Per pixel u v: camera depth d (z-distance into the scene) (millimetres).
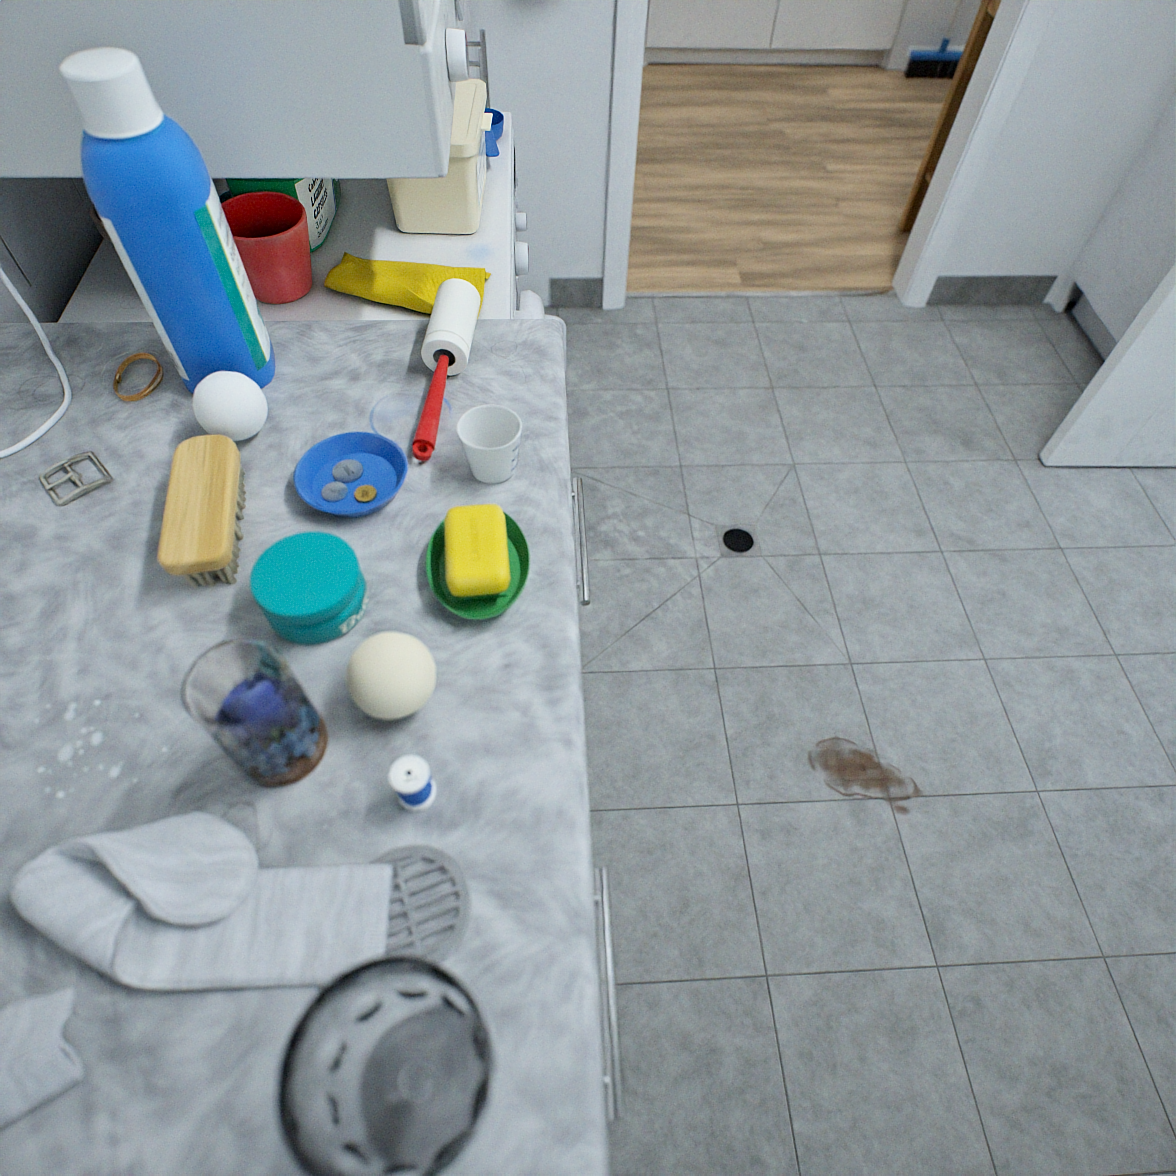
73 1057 456
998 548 1877
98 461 734
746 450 2045
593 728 1572
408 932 508
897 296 2465
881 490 1976
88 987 484
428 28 701
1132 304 2105
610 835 1448
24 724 583
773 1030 1271
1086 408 1869
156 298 697
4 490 716
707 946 1342
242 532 695
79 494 710
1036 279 2388
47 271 997
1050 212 2220
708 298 2429
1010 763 1555
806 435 2085
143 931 496
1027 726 1604
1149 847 1465
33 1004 469
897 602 1775
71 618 638
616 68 1841
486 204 1119
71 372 811
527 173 2049
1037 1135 1199
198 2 655
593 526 1879
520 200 2107
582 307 2382
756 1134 1189
